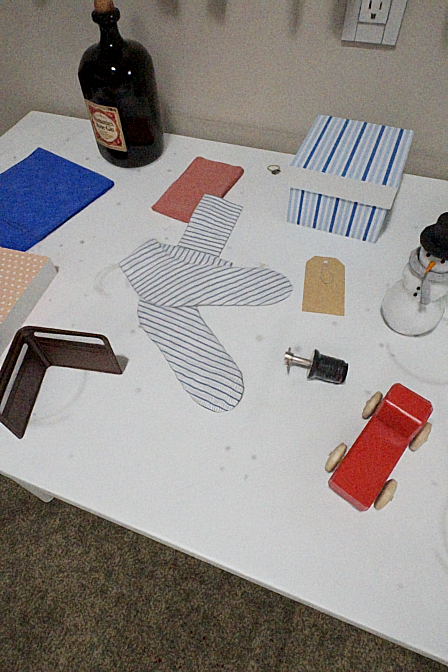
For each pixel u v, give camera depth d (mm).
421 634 319
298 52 588
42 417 437
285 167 672
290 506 376
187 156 702
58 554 1053
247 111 680
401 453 371
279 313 502
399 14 512
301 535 362
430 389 436
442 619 323
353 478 358
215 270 535
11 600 1000
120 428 426
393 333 478
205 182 646
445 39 519
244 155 696
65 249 583
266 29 581
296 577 344
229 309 509
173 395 445
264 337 483
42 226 602
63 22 677
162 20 620
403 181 638
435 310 438
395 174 501
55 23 683
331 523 366
